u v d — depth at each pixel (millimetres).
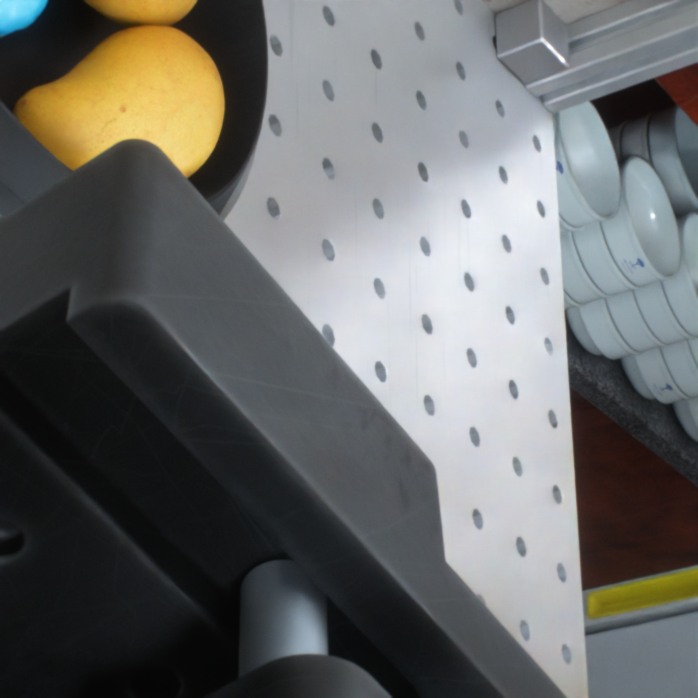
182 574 113
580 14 1359
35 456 106
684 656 1869
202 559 114
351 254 1096
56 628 113
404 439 125
